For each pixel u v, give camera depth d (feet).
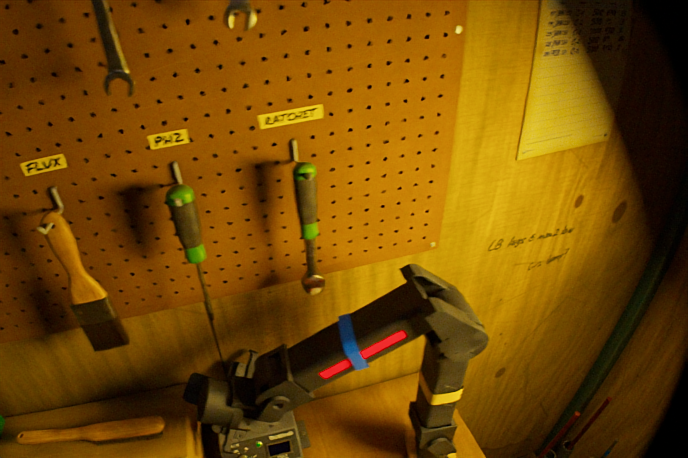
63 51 1.245
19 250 1.606
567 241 2.383
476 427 3.631
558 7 1.523
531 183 2.048
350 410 2.616
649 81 1.833
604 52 1.680
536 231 2.264
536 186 2.067
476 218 2.103
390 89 1.544
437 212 1.938
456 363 1.618
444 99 1.611
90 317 1.639
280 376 1.602
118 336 1.734
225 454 2.251
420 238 2.010
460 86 1.592
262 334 2.266
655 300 2.869
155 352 2.179
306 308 2.220
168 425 2.115
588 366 3.525
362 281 2.189
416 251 2.055
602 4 1.540
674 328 2.662
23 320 1.806
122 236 1.669
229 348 2.276
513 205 2.108
